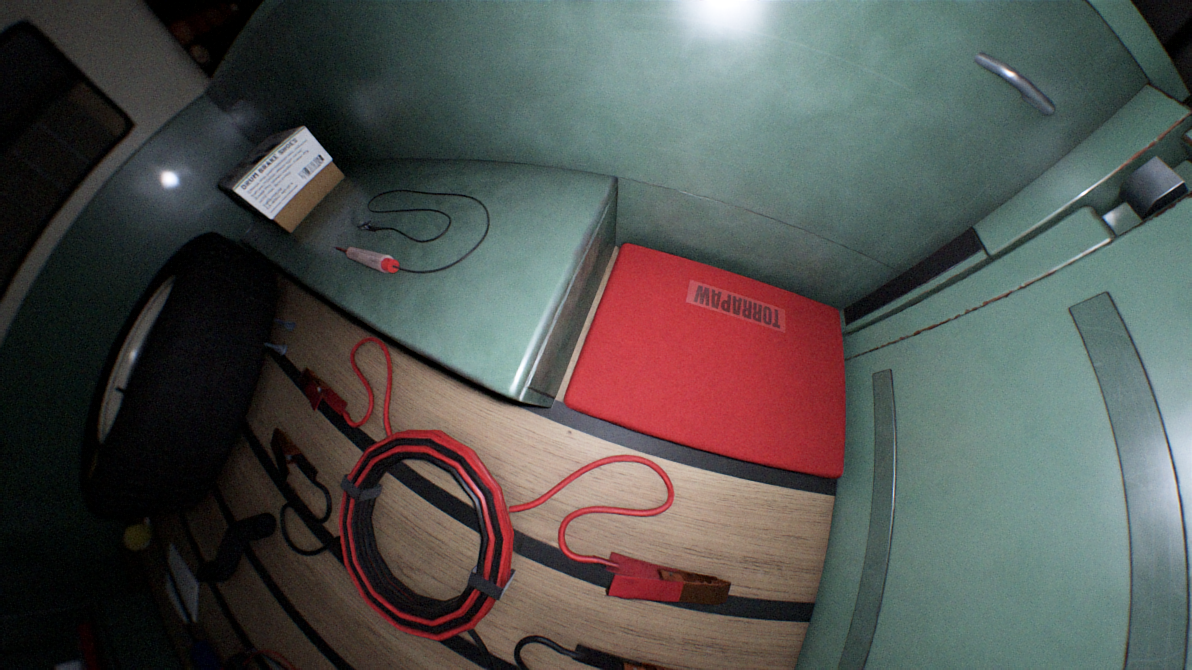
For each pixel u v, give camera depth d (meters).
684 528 0.240
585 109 0.225
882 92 0.111
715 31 0.131
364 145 0.347
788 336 0.306
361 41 0.173
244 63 0.173
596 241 0.292
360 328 0.364
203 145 0.270
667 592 0.185
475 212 0.276
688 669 0.159
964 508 0.093
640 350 0.305
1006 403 0.088
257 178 0.217
